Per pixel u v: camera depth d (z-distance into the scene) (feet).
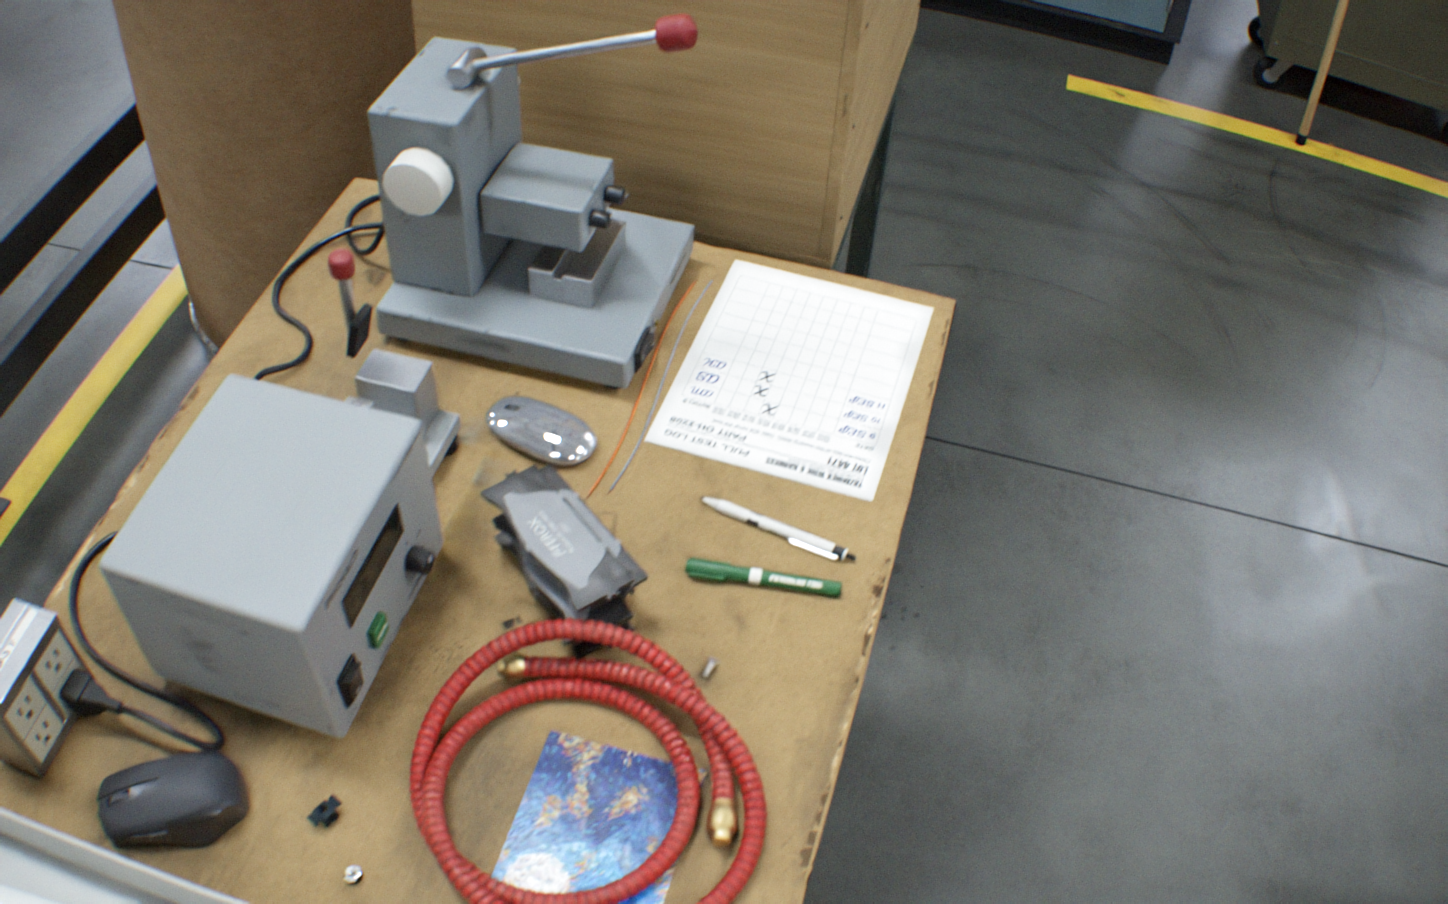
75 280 7.279
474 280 4.124
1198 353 8.317
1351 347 8.488
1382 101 10.879
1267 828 6.056
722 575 3.654
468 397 4.100
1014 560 7.108
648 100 4.604
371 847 3.087
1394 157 10.233
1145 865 5.919
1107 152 9.790
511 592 3.622
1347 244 9.289
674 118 4.635
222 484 3.103
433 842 3.001
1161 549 7.211
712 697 3.439
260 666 3.044
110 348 7.821
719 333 4.343
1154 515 7.374
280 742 3.259
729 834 3.113
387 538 3.213
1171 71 10.756
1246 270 8.949
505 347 4.096
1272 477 7.626
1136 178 9.587
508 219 3.980
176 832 2.992
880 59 4.965
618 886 3.007
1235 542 7.272
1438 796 6.175
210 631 2.987
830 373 4.249
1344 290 8.904
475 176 3.898
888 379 4.246
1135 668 6.673
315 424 3.249
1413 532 7.396
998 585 6.991
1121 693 6.567
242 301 7.268
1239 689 6.605
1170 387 8.085
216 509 3.051
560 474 3.913
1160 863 5.927
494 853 3.104
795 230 4.877
